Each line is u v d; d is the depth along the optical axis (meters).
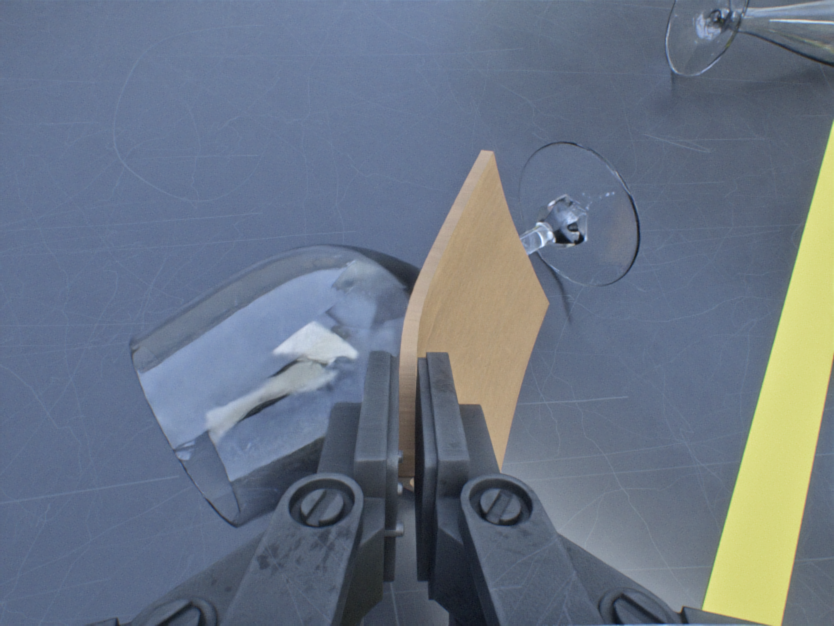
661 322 0.224
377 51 0.289
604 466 0.190
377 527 0.070
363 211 0.234
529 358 0.208
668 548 0.179
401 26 0.302
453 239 0.132
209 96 0.257
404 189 0.243
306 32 0.289
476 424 0.095
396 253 0.225
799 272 0.247
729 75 0.318
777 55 0.335
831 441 0.206
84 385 0.182
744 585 0.176
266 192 0.232
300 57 0.279
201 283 0.207
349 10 0.304
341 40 0.290
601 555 0.175
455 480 0.075
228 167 0.237
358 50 0.287
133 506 0.166
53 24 0.268
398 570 0.166
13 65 0.251
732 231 0.255
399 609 0.161
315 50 0.283
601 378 0.208
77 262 0.205
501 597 0.055
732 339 0.224
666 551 0.179
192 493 0.170
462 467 0.074
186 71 0.263
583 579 0.064
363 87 0.273
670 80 0.308
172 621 0.055
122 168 0.229
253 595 0.054
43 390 0.180
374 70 0.281
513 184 0.253
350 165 0.246
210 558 0.161
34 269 0.201
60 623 0.149
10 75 0.248
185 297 0.203
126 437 0.175
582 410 0.200
